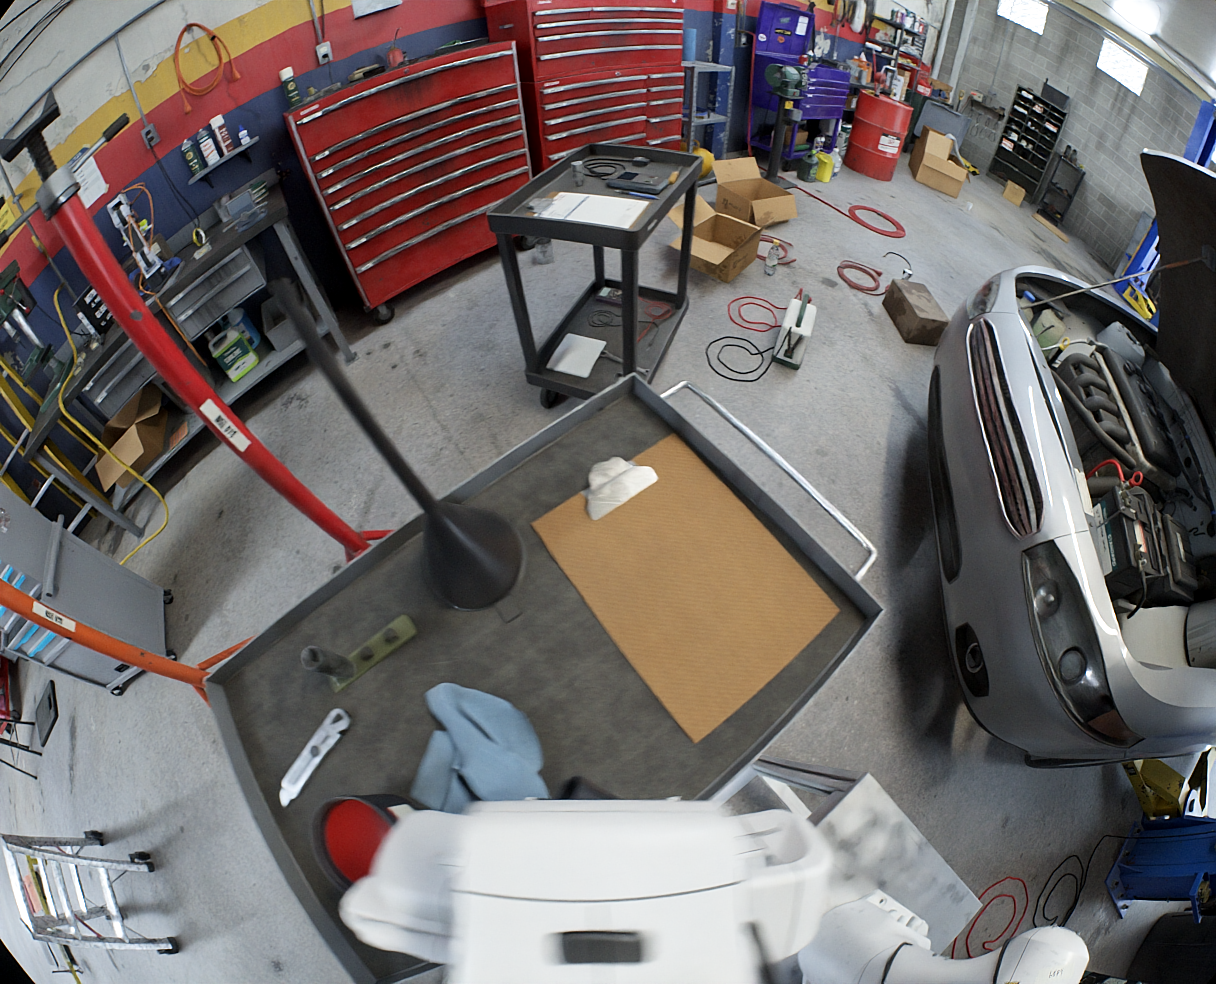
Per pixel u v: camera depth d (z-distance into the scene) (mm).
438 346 1951
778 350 1683
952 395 1103
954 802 901
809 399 1740
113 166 667
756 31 2255
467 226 1956
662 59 1787
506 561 474
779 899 106
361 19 1084
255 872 745
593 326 1732
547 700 431
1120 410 773
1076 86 2142
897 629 1238
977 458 922
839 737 1079
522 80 1600
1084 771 807
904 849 398
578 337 1684
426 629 469
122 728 889
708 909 63
